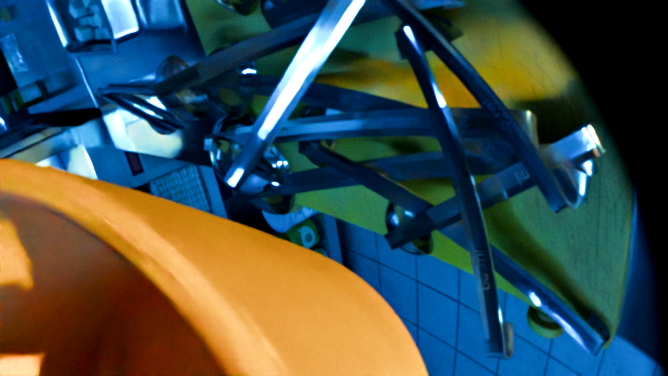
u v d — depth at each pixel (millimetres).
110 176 1183
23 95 1355
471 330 1361
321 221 1532
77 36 776
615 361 769
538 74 180
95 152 1140
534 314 299
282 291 54
